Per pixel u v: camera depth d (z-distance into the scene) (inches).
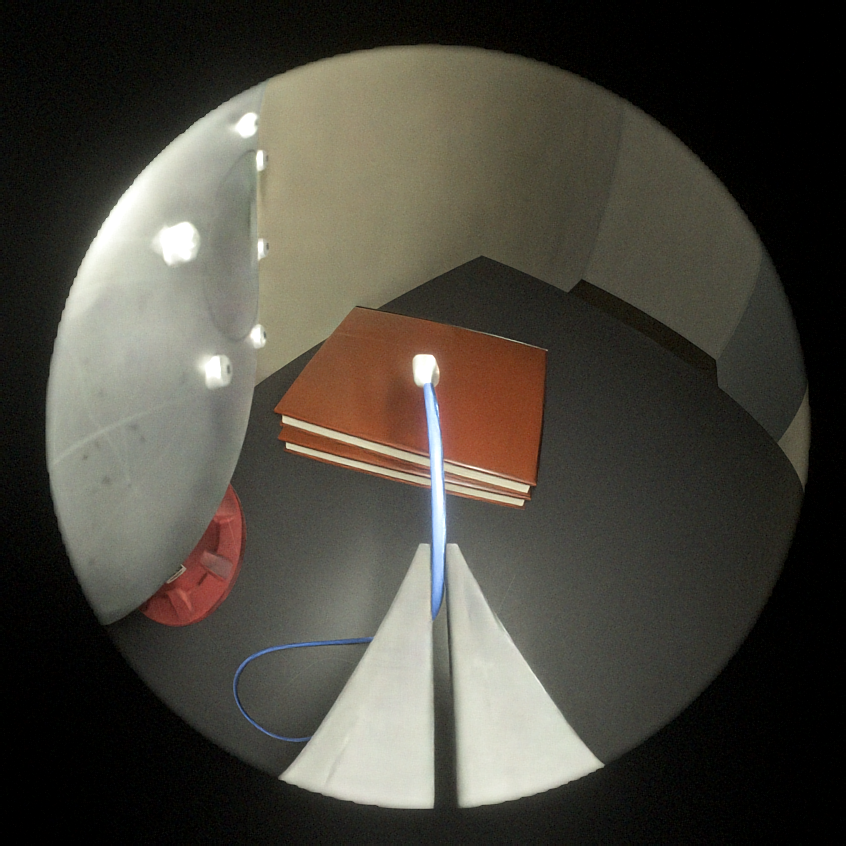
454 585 3.38
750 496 14.64
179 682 7.70
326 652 10.07
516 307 24.13
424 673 2.29
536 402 14.91
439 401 14.56
